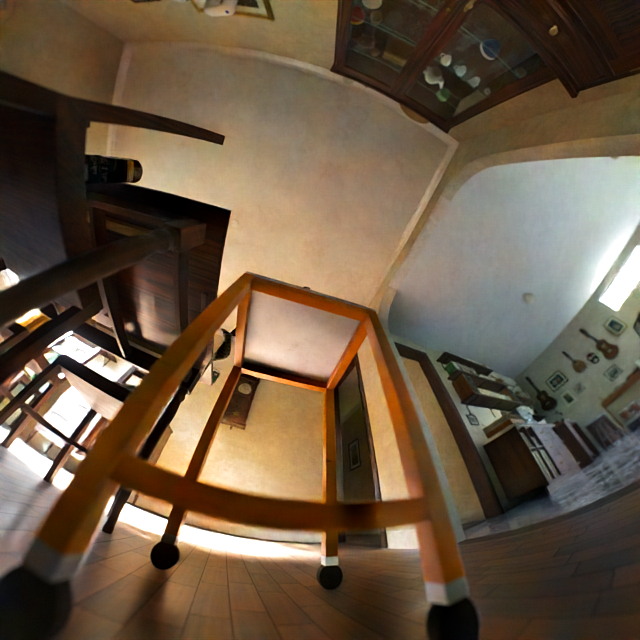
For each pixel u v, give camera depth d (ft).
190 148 5.241
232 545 2.178
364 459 10.350
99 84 2.517
